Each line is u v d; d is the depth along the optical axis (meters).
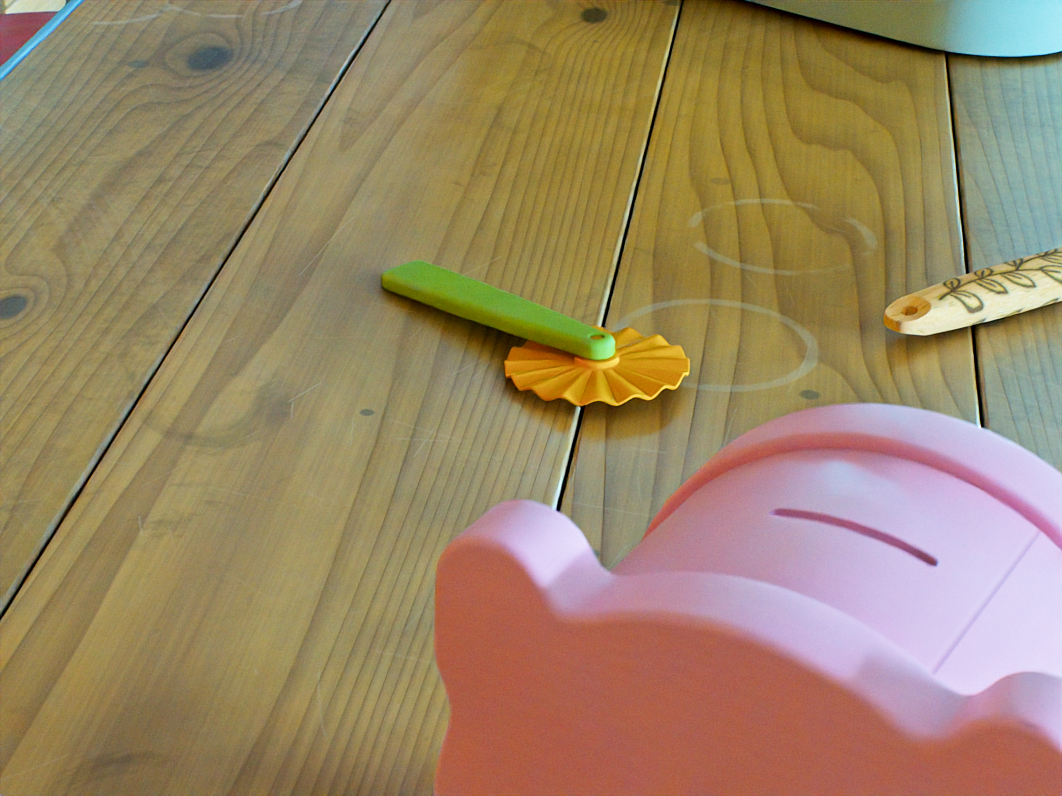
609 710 0.411
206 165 0.904
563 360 0.750
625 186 0.903
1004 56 1.070
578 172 0.914
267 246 0.835
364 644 0.605
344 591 0.628
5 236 0.834
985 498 0.444
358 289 0.805
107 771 0.551
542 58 1.038
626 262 0.837
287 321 0.779
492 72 1.017
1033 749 0.367
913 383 0.759
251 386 0.735
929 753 0.378
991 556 0.429
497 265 0.829
